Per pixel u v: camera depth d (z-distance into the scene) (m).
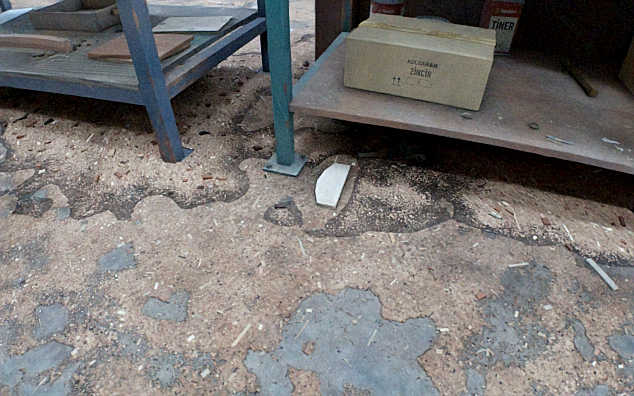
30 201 0.932
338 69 1.049
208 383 0.584
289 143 0.961
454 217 0.861
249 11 1.365
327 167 1.017
